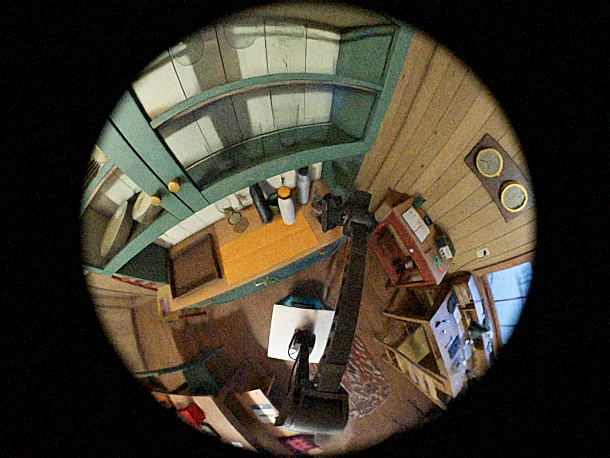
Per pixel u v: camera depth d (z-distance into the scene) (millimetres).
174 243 646
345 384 843
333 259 1541
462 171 483
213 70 154
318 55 222
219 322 1123
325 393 90
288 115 434
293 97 367
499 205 278
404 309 1255
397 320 1152
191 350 861
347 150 396
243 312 1218
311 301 1197
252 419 486
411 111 597
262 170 321
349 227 274
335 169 712
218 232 715
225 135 380
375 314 1253
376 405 615
